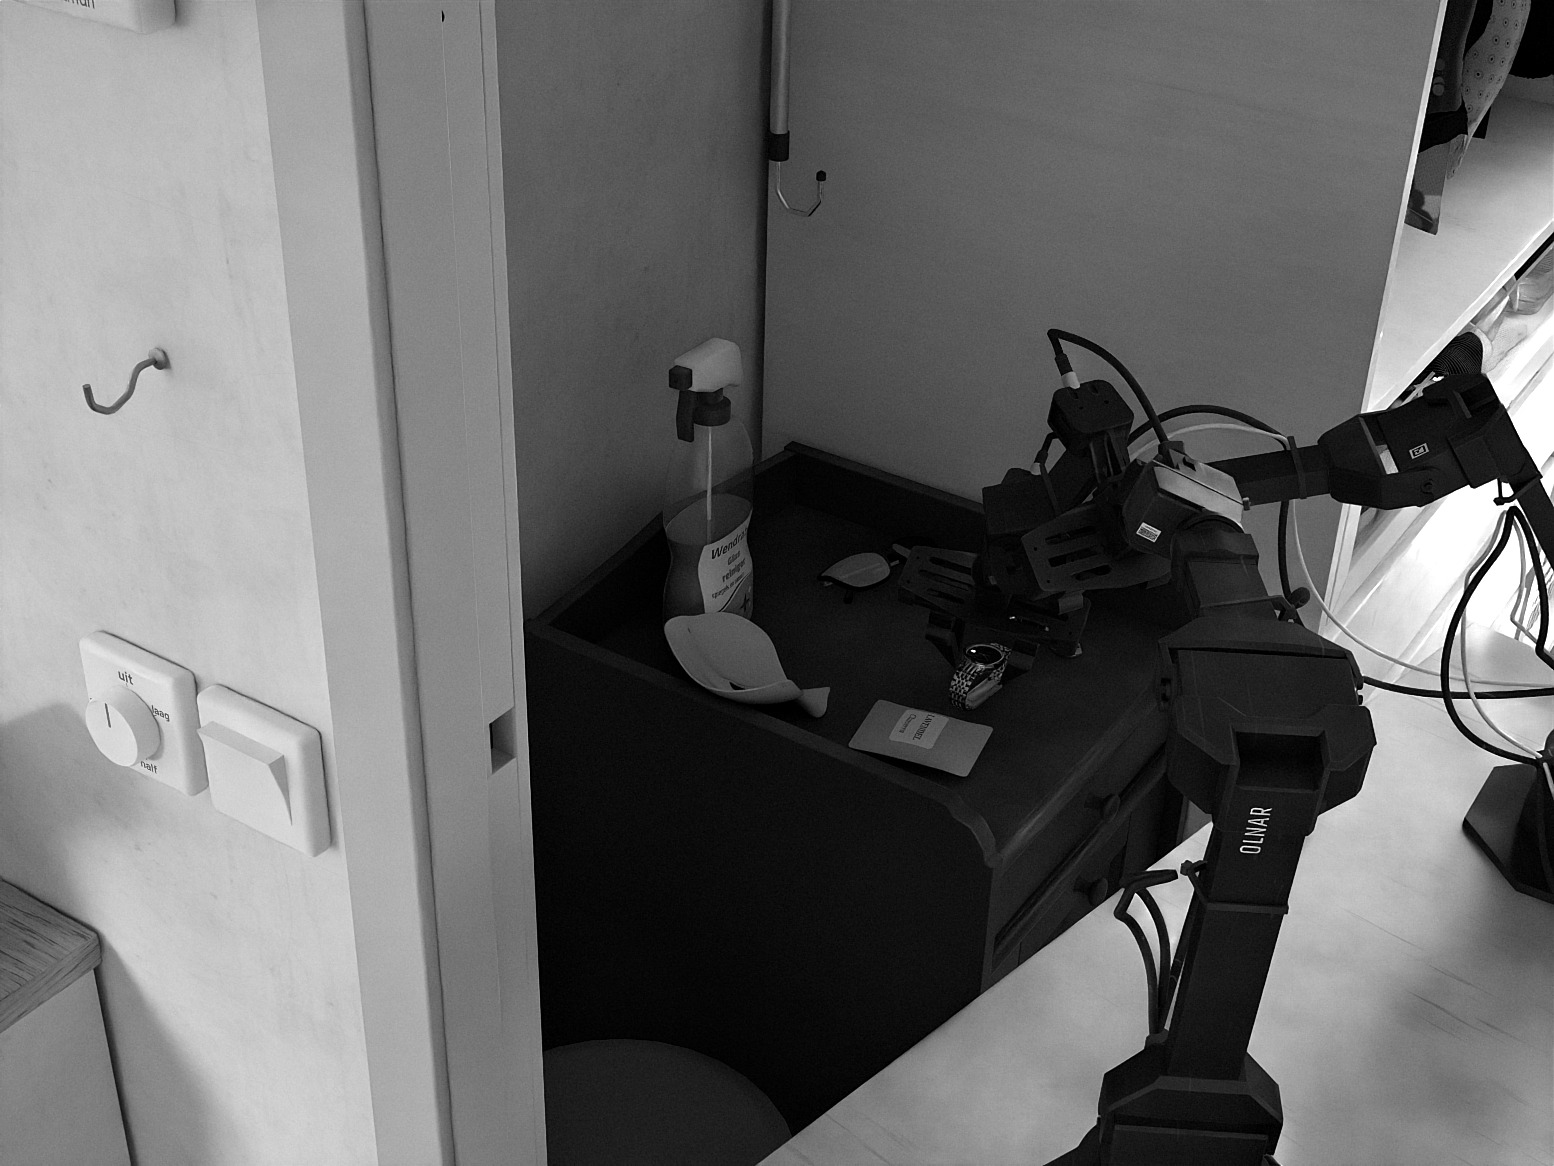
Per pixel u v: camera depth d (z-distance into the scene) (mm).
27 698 1182
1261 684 1036
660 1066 1672
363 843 1030
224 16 850
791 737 1565
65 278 989
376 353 870
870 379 1921
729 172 1858
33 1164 1272
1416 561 2036
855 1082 1691
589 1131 1608
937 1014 1601
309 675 1015
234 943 1168
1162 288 1709
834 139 1830
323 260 862
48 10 911
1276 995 1494
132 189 932
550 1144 1596
